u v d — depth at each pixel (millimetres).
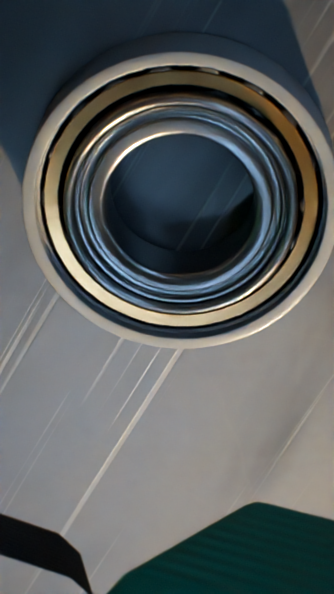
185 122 142
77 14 146
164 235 155
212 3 145
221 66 140
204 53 140
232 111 141
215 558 72
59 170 146
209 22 145
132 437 166
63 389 164
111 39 147
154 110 142
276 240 147
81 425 165
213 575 70
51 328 160
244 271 149
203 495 168
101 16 146
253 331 151
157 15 145
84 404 164
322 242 147
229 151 144
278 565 72
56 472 168
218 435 165
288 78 145
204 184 153
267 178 144
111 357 162
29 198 146
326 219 146
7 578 174
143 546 172
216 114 142
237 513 79
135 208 154
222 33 146
